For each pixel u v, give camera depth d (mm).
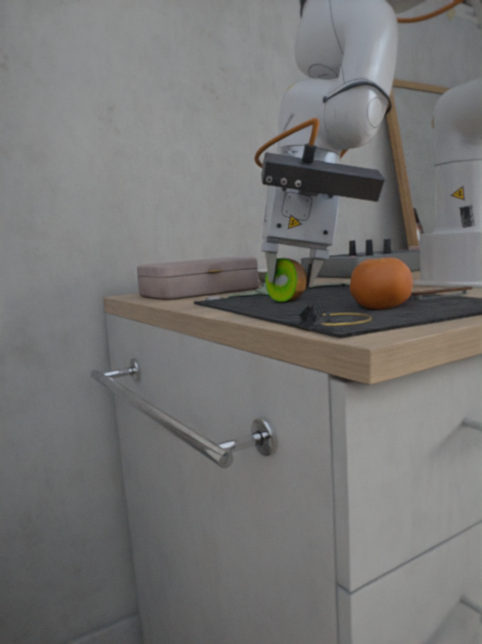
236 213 1081
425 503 476
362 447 424
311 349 433
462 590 525
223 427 593
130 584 1039
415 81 1317
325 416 429
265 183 525
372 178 523
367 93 555
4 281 861
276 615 548
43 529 936
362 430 422
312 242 614
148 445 830
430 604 498
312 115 583
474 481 515
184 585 780
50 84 866
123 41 922
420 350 405
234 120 1056
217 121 1036
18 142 850
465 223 723
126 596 1037
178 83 985
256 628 593
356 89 551
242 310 599
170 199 1001
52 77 866
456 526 506
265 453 508
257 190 1102
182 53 983
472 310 491
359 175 521
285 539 511
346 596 441
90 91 901
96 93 907
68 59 876
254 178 1095
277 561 530
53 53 863
